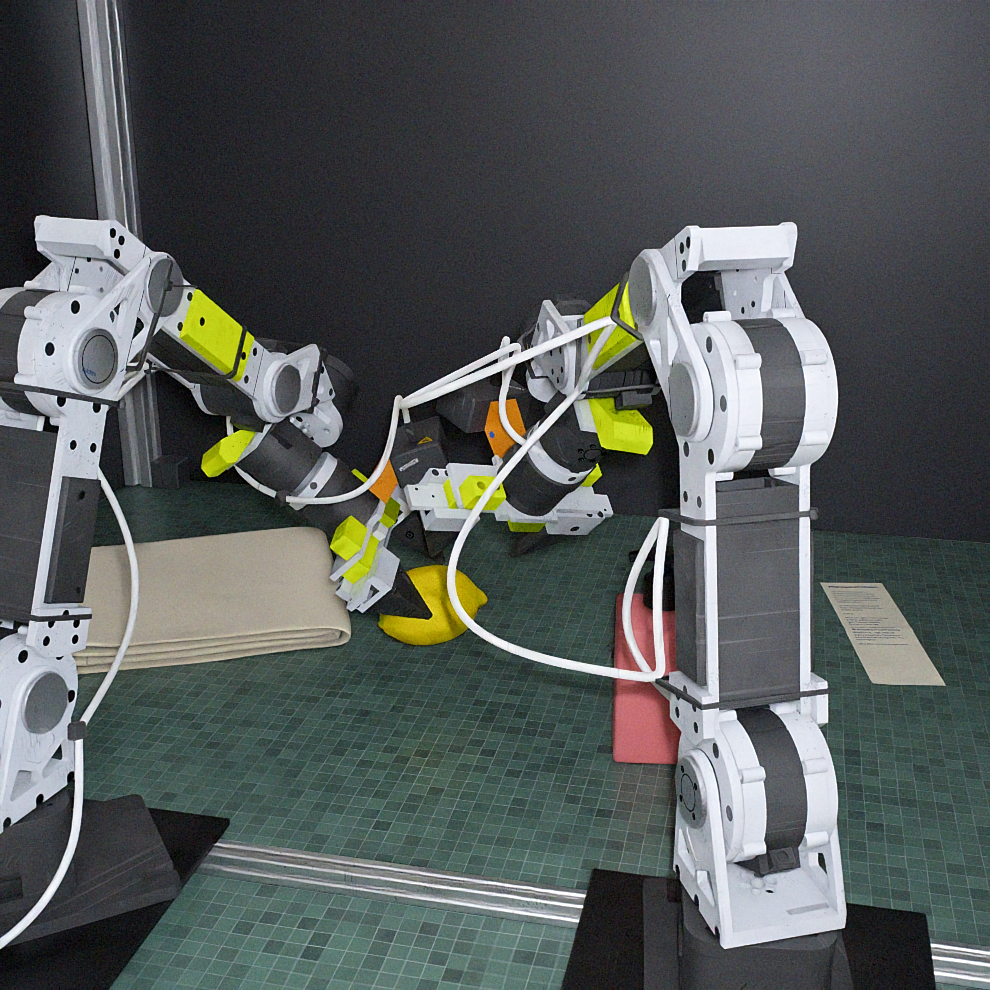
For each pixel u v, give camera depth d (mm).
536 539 1145
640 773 1093
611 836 1007
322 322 1686
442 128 1569
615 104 1516
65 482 848
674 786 1074
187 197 1671
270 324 1703
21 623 1368
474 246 1608
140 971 861
